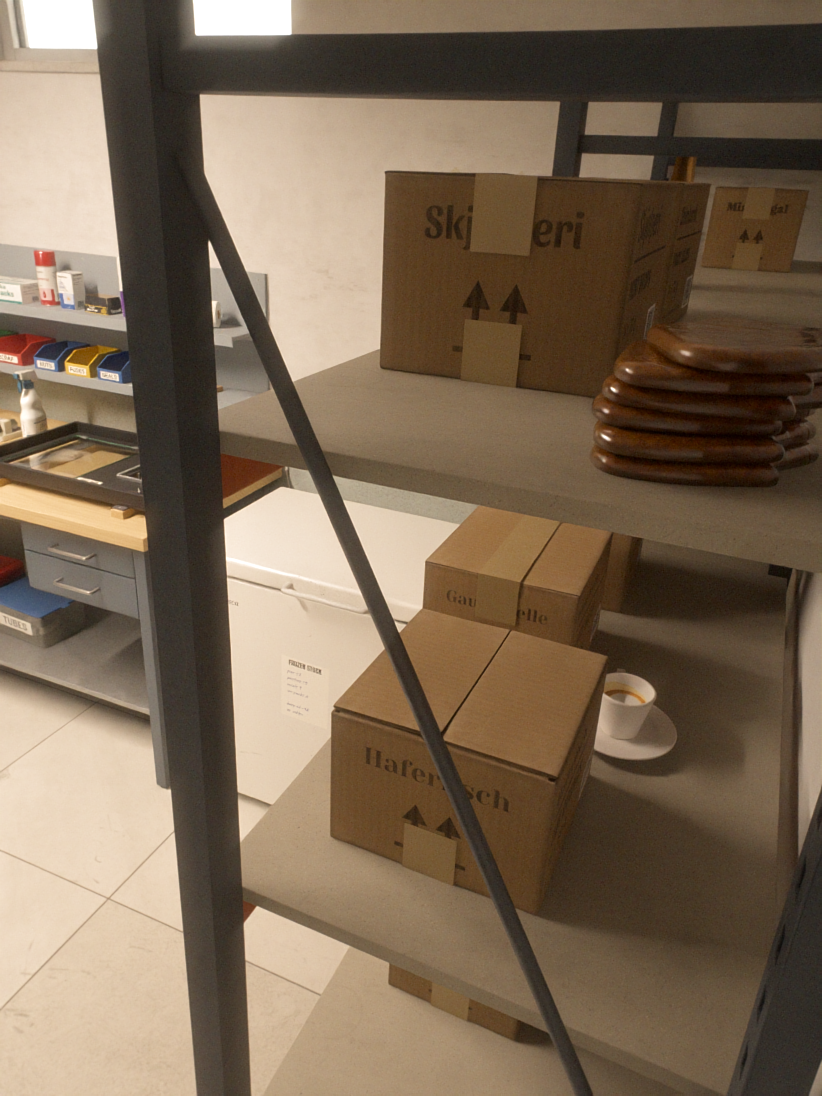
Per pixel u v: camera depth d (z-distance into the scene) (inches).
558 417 23.32
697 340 17.91
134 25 16.00
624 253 23.64
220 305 104.72
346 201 93.48
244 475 22.50
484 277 25.45
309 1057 37.42
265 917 86.35
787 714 42.56
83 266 111.31
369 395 24.63
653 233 26.92
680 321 40.20
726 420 18.45
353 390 25.09
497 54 13.87
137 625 122.70
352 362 28.67
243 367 106.74
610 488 18.15
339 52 14.91
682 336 18.40
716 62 12.68
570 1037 23.53
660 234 28.61
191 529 20.52
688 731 36.06
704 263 65.77
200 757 23.26
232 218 100.15
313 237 96.72
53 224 111.47
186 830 24.76
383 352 27.69
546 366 25.71
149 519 20.68
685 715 37.13
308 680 88.76
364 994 40.30
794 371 17.33
